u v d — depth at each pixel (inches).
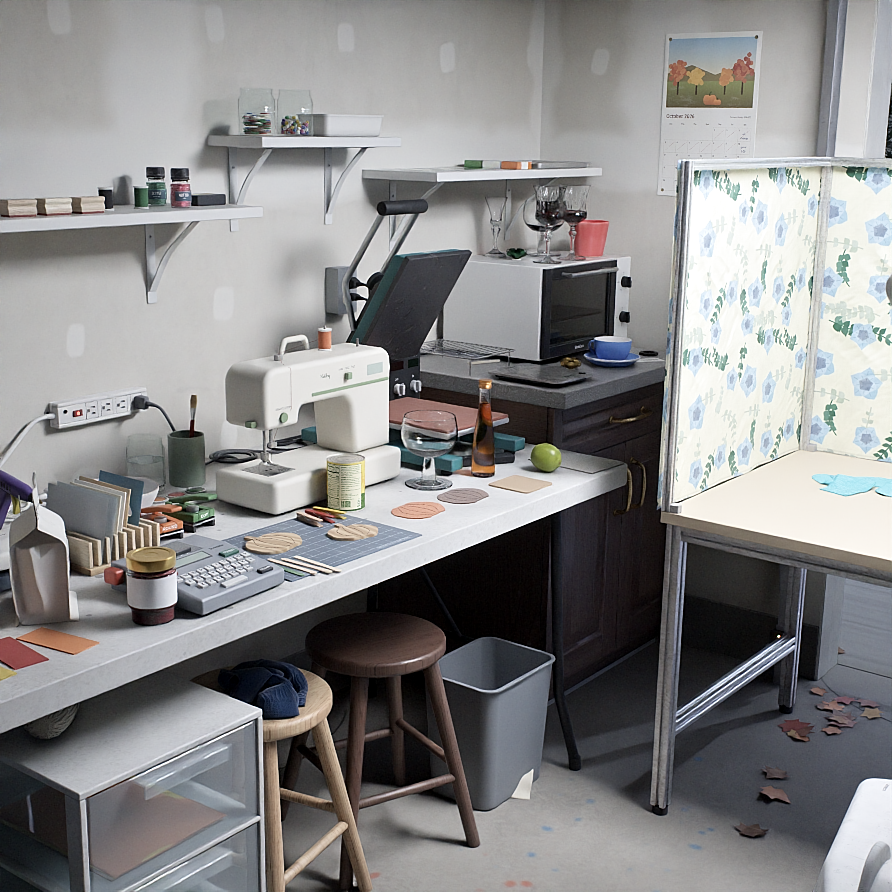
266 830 91.49
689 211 102.30
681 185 101.79
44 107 99.33
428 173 123.58
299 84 120.10
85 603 81.13
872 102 128.98
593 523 132.19
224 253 116.12
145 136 107.22
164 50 107.36
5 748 77.46
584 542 131.35
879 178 120.94
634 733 129.87
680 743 127.91
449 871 105.31
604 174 147.73
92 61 102.06
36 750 77.28
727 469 117.93
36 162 99.52
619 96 144.82
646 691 139.58
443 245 140.86
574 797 117.27
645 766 123.16
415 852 107.99
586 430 128.30
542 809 115.12
